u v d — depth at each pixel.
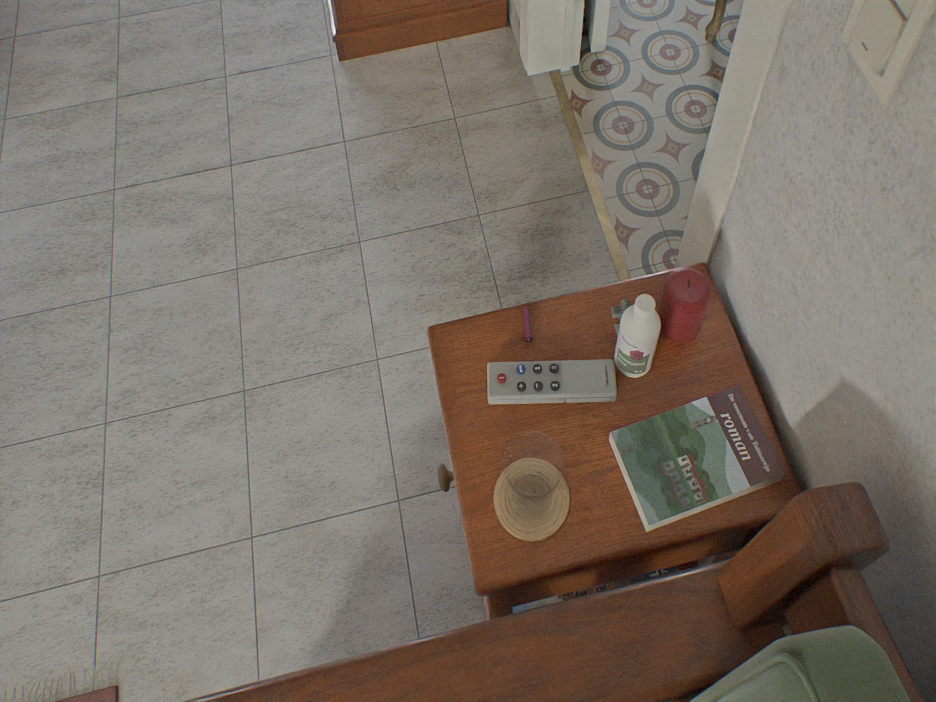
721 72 2.166
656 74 2.176
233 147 2.130
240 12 2.390
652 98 2.134
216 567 1.586
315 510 1.632
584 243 1.918
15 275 1.962
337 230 1.978
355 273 1.912
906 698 0.611
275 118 2.174
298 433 1.717
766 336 1.023
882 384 0.790
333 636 1.510
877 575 0.863
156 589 1.572
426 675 0.864
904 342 0.744
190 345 1.839
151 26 2.379
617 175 2.014
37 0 2.460
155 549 1.611
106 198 2.066
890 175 0.722
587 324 1.098
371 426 1.715
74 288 1.934
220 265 1.945
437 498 1.630
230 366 1.806
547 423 1.030
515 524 0.963
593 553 0.946
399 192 2.026
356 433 1.709
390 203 2.010
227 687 1.478
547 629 0.881
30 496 1.681
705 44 2.221
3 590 1.589
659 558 1.045
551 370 1.040
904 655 0.840
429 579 1.551
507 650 0.873
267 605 1.545
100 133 2.179
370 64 2.256
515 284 1.872
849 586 0.728
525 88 2.179
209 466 1.691
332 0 2.243
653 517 0.942
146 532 1.629
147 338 1.854
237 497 1.654
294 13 2.376
